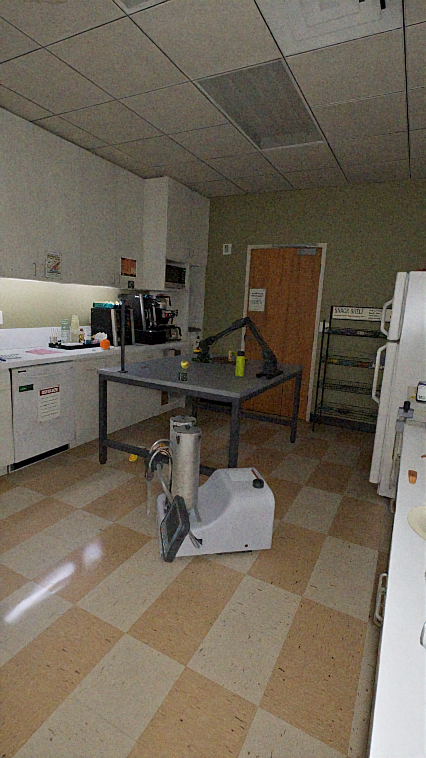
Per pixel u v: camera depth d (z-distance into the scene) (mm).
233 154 3587
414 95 2466
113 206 4003
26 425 3030
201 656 1558
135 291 4954
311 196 4493
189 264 4882
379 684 526
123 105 2784
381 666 553
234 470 2468
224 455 3638
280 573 2066
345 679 1492
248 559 2167
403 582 728
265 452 3765
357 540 2399
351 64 2187
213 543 2150
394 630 617
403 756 442
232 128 3057
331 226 4436
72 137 3387
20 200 3091
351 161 3610
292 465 3488
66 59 2275
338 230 4407
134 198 4269
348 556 2238
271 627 1716
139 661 1523
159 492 2873
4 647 1553
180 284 4808
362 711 1376
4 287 3385
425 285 2613
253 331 3339
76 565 2048
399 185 4067
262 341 3263
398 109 2646
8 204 3007
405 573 754
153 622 1711
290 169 3902
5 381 2836
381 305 4305
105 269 4017
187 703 1373
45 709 1329
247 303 5049
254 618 1761
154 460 2099
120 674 1466
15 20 1971
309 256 4597
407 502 1037
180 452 2071
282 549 2272
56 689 1398
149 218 4412
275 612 1801
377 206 4189
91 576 1973
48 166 3274
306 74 2302
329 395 4711
